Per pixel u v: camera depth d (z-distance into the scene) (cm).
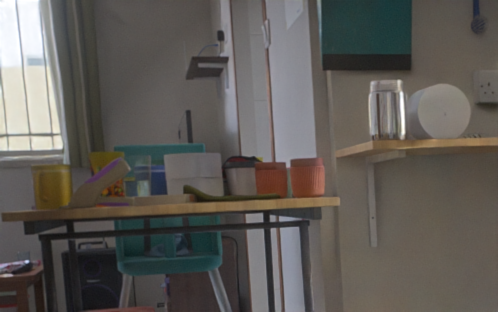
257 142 400.1
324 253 232.8
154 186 207.8
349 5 216.6
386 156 207.4
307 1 223.7
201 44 491.9
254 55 395.1
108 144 483.3
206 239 297.1
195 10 488.7
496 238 241.2
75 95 461.4
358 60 221.3
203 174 201.4
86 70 464.2
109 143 483.4
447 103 198.8
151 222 291.9
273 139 297.9
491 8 232.8
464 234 238.2
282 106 275.7
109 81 479.6
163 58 486.7
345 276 229.5
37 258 479.2
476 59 233.3
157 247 282.6
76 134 463.1
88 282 458.7
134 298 497.2
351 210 227.8
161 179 208.7
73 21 455.1
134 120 485.9
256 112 398.4
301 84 241.1
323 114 228.3
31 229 175.5
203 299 407.5
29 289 479.9
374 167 228.3
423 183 232.9
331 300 234.9
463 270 239.3
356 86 224.4
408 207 232.4
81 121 462.0
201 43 491.8
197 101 494.9
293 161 190.6
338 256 231.0
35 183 177.4
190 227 189.0
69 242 240.6
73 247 241.1
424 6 227.3
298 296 275.7
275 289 410.7
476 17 227.8
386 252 232.1
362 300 231.6
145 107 486.9
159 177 208.3
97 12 473.7
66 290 455.8
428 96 197.1
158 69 486.5
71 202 178.4
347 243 228.6
